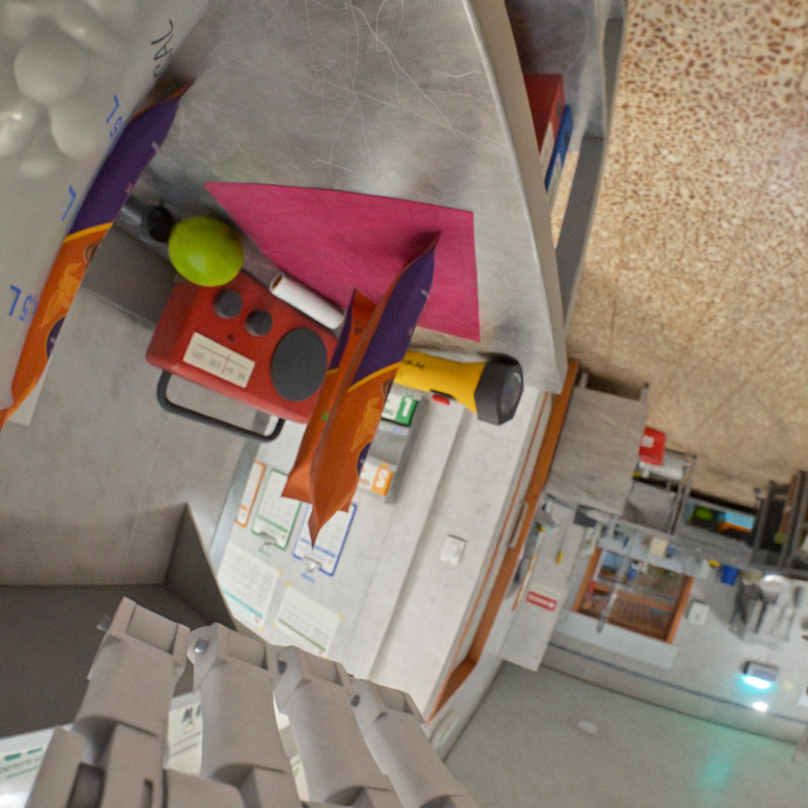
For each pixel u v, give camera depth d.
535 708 4.233
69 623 0.359
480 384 0.408
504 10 0.113
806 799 2.485
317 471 0.223
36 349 0.137
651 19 0.563
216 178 0.244
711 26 0.512
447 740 2.513
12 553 0.358
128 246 0.394
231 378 0.425
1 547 0.345
